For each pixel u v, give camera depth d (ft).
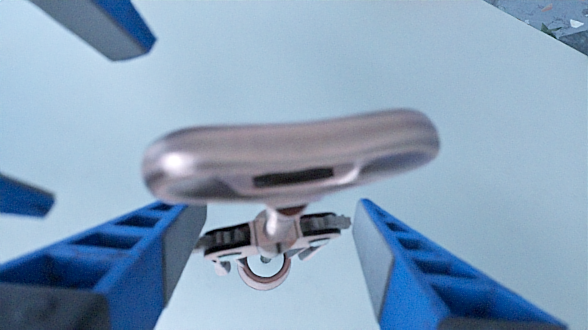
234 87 1.425
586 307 1.075
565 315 1.070
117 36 0.230
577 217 1.171
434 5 1.518
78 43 1.551
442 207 1.207
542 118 1.304
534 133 1.285
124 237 0.277
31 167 1.348
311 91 1.399
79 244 0.258
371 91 1.384
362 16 1.518
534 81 1.360
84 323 0.179
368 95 1.378
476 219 1.187
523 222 1.175
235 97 1.408
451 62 1.411
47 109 1.438
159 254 0.282
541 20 1.408
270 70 1.445
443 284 0.250
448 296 0.254
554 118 1.301
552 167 1.236
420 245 0.328
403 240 0.329
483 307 0.258
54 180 1.323
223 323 1.115
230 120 1.373
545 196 1.201
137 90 1.446
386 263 0.305
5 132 1.410
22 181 0.184
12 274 0.214
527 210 1.188
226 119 1.375
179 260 0.333
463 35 1.454
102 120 1.404
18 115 1.435
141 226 0.318
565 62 1.383
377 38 1.472
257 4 1.574
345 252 1.172
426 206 1.212
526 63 1.391
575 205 1.185
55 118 1.420
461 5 1.510
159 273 0.287
